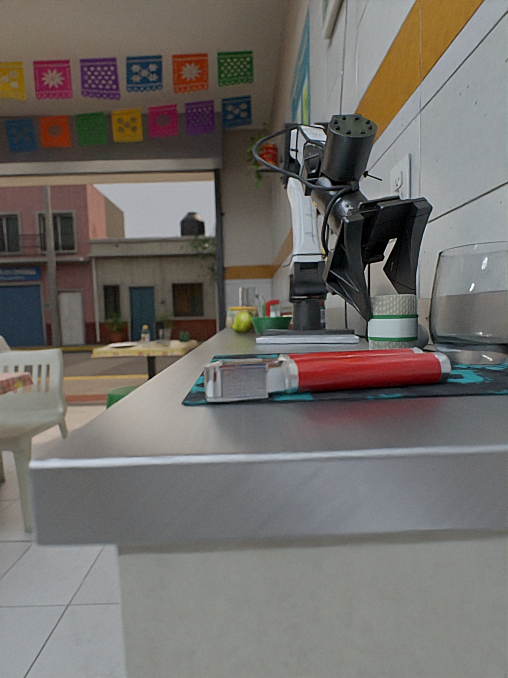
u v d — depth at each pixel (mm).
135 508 128
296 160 623
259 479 128
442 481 130
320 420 168
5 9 1985
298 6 1618
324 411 183
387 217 361
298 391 214
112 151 3077
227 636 144
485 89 408
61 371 1859
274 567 142
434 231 529
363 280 366
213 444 140
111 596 1099
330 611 144
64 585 1149
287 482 129
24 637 958
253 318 837
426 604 145
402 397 209
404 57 603
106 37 2218
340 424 161
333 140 366
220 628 144
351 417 172
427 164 542
